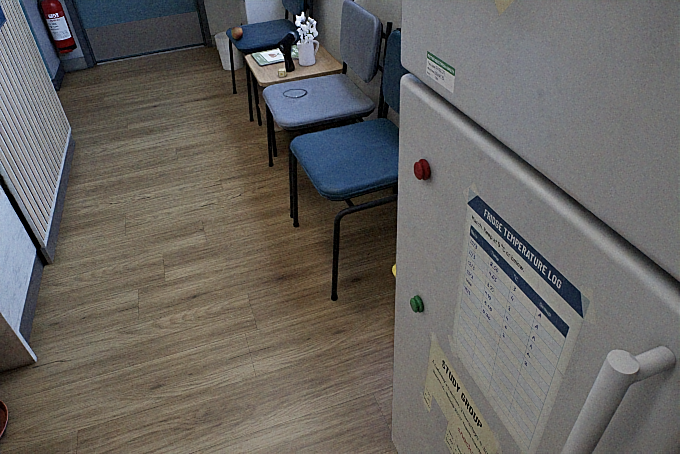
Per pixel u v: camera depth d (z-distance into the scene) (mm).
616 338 418
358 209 1625
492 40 482
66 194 2528
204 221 2274
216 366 1632
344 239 2116
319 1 2918
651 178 345
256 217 2276
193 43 4321
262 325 1762
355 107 2086
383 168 1687
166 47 4266
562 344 494
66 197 2505
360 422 1447
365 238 2114
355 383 1553
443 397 868
